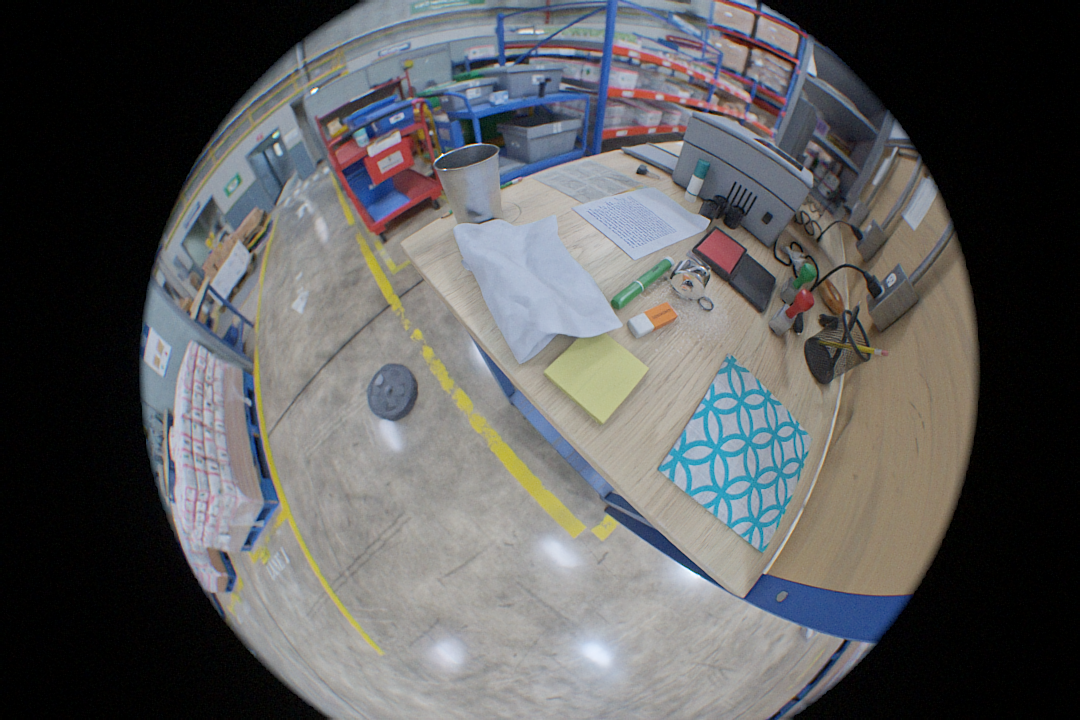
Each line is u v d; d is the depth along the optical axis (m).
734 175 0.322
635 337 0.284
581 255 0.330
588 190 0.399
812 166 0.935
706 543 0.198
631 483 0.225
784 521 0.198
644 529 0.575
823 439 0.235
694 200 0.408
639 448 0.238
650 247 0.342
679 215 0.384
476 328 0.283
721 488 0.217
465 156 0.274
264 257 1.836
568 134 1.596
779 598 0.121
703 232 0.372
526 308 0.232
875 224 0.207
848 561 0.078
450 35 2.935
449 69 1.660
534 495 1.037
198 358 0.458
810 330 0.306
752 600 0.152
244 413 0.888
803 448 0.228
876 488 0.099
